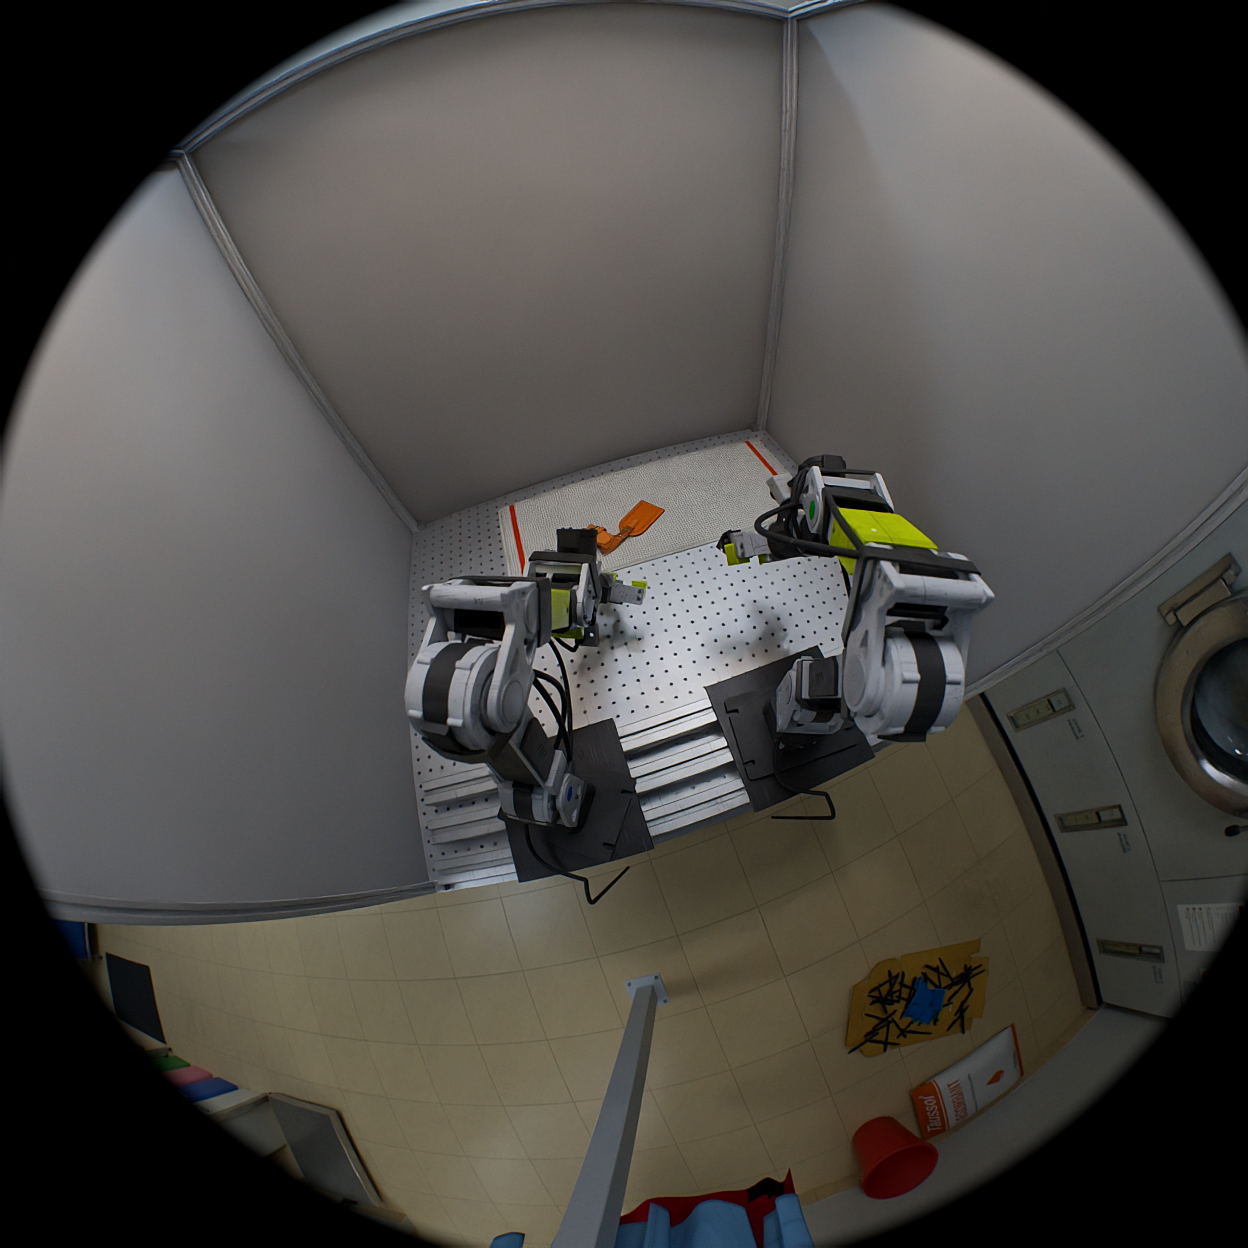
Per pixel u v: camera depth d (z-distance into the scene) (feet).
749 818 4.162
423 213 1.181
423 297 1.573
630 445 3.014
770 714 1.681
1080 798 2.624
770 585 2.359
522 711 0.926
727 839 4.068
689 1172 1.770
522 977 3.354
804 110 0.942
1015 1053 1.733
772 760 1.681
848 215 1.249
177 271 0.554
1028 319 0.794
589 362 2.298
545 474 2.997
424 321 1.693
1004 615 1.442
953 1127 1.385
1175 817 1.384
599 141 1.109
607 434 2.856
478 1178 1.597
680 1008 3.089
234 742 0.879
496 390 2.254
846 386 1.987
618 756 1.790
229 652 0.964
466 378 2.104
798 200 1.455
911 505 1.874
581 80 0.789
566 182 1.275
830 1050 2.556
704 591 2.380
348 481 2.061
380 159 0.845
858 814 4.001
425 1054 2.697
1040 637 1.251
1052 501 1.032
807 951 3.275
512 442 2.643
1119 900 1.829
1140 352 0.461
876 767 4.249
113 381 0.433
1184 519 0.512
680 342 2.337
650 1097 2.468
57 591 0.323
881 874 3.591
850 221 1.264
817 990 3.005
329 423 1.886
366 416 2.023
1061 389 0.810
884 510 1.075
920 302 1.214
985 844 3.477
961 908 3.148
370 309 1.494
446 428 2.348
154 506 0.681
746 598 2.329
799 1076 2.429
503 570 2.618
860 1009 2.691
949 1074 1.867
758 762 1.684
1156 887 1.399
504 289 1.710
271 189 0.686
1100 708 2.381
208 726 0.790
